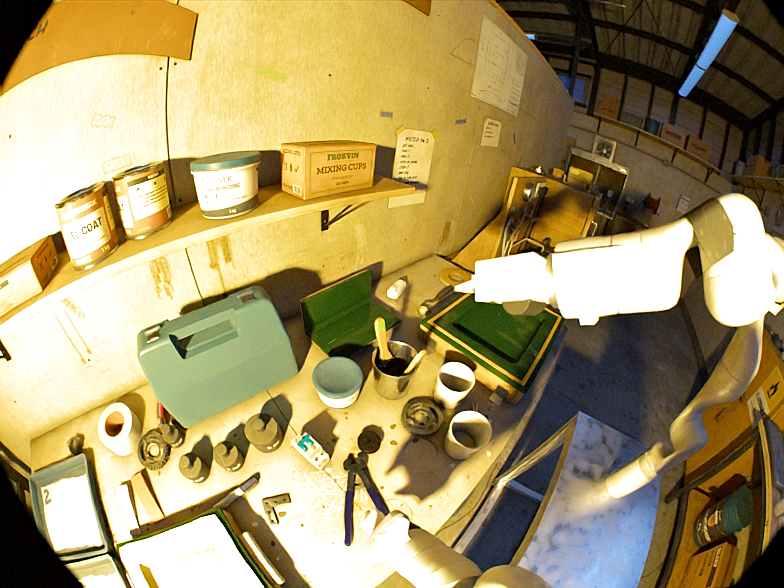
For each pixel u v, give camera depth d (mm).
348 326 806
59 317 227
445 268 1254
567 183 1385
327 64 521
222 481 362
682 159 2481
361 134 718
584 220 1289
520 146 1599
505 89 1142
